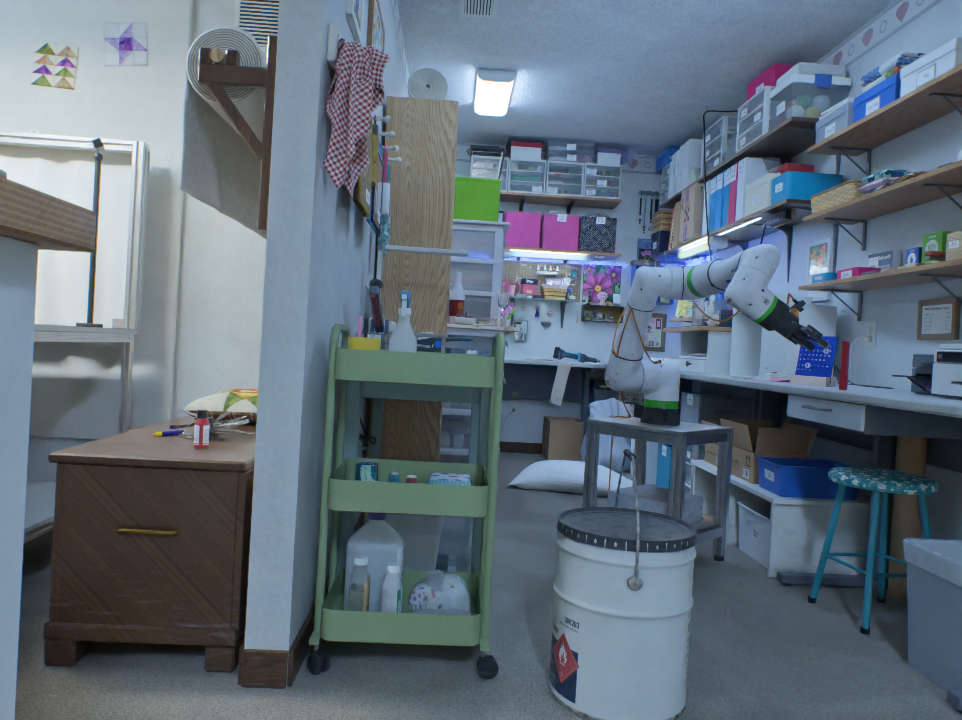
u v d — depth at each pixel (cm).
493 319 383.4
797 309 230.1
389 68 310.6
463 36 364.0
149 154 267.8
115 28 275.9
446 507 171.3
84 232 60.4
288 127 163.7
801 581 260.9
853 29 332.5
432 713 157.1
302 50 163.6
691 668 187.4
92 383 277.3
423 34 364.3
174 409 281.5
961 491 249.6
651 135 509.2
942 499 258.8
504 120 494.4
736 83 405.1
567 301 540.1
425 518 217.9
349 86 173.4
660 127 490.3
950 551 199.1
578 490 406.1
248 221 235.6
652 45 361.9
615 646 156.5
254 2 280.4
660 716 157.7
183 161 176.8
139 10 276.4
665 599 157.2
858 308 317.4
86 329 227.0
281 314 164.1
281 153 163.7
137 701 155.0
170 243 277.9
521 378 550.6
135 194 262.9
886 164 304.4
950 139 265.4
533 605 227.0
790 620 226.7
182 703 155.3
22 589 215.9
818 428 333.2
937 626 185.2
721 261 249.5
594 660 158.2
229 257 281.7
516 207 556.3
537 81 419.2
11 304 54.3
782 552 271.1
